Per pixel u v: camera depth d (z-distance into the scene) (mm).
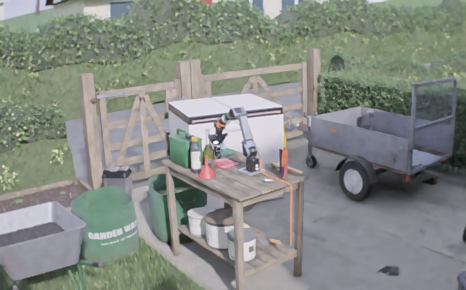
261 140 4533
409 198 4590
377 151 4391
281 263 3535
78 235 2690
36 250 2544
